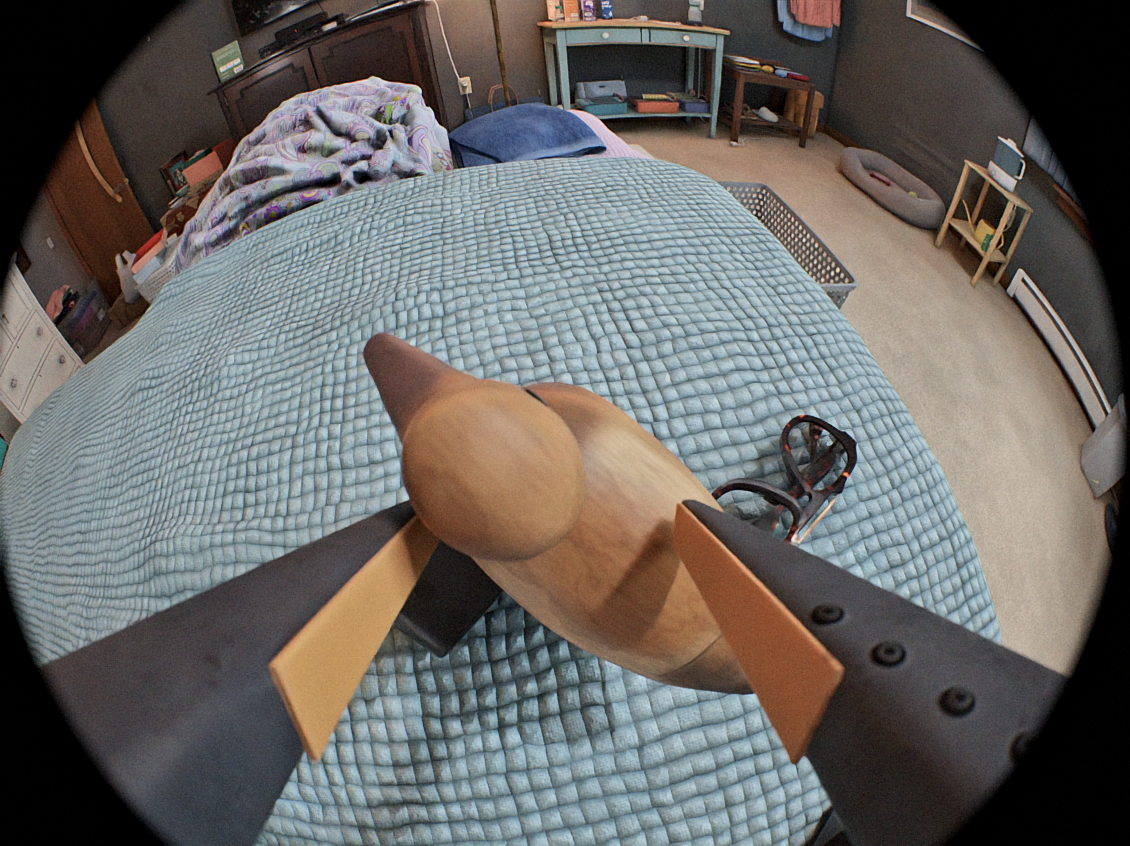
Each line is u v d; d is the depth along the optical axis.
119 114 1.004
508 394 0.069
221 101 1.055
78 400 0.412
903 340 1.163
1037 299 1.101
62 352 1.039
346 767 0.178
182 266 0.639
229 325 0.418
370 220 0.484
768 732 0.178
